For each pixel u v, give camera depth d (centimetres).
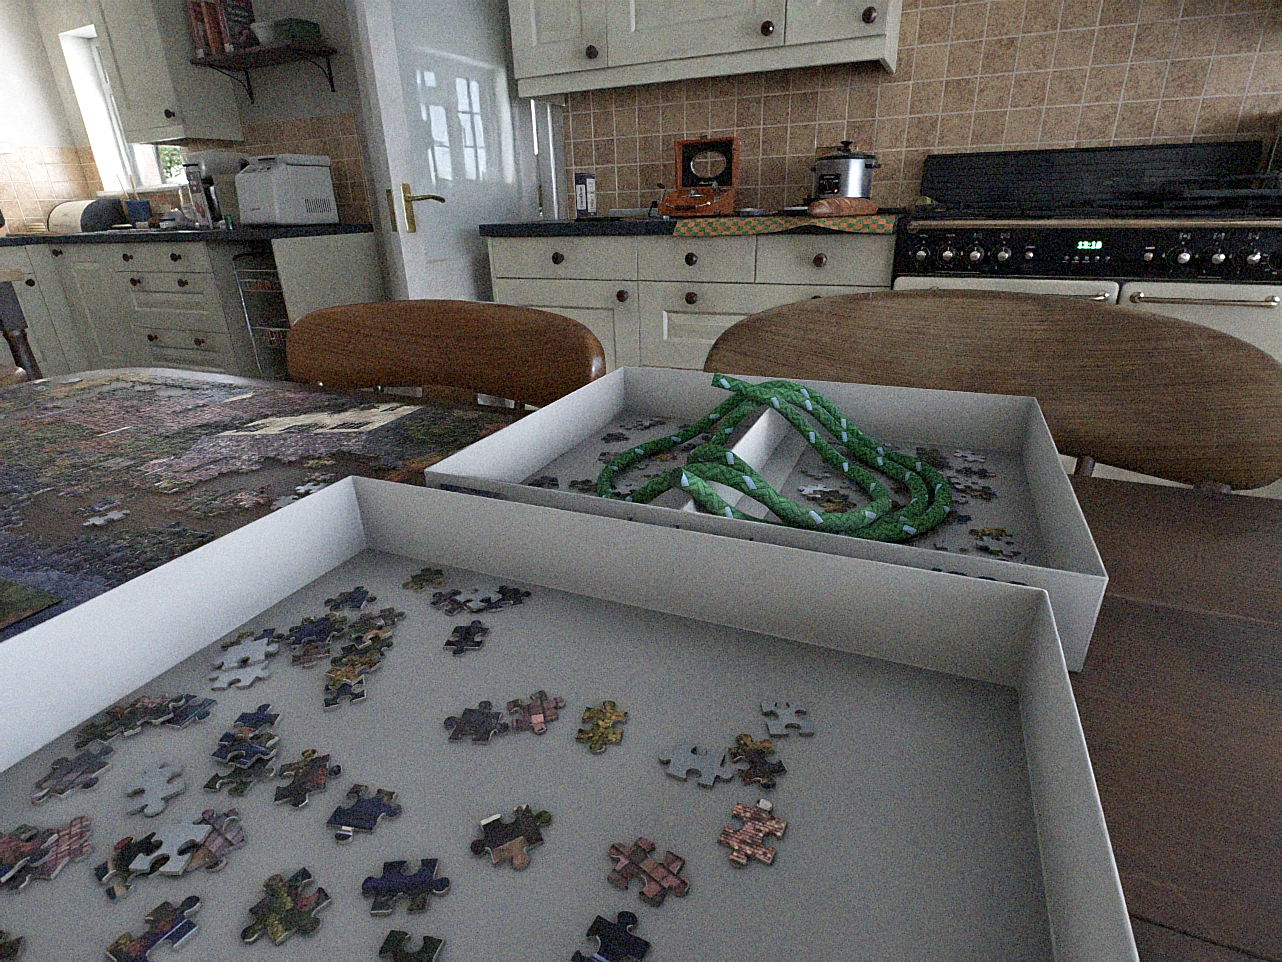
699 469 38.7
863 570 29.4
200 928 19.8
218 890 20.9
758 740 26.2
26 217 392.3
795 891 20.4
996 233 169.4
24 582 39.4
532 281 236.8
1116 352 53.1
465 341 80.8
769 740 25.9
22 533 45.7
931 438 56.8
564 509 38.0
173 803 24.1
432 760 25.7
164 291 330.3
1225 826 22.2
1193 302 151.0
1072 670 29.7
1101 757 25.2
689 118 248.2
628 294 222.4
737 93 238.0
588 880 20.9
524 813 23.1
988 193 213.3
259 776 25.0
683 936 19.2
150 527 46.0
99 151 406.4
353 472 55.3
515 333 76.7
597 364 70.4
